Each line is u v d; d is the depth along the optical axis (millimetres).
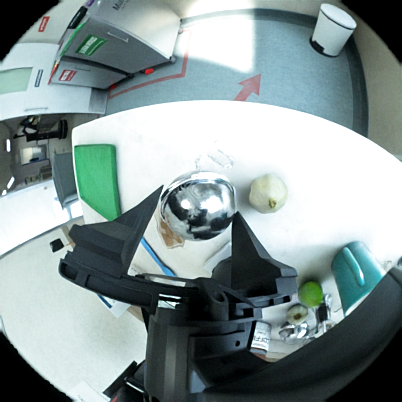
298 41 440
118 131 250
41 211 1013
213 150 181
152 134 215
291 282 79
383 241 84
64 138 2556
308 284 154
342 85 439
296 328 163
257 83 757
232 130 162
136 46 552
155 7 332
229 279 165
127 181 279
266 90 752
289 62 577
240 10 422
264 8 317
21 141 2772
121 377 68
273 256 187
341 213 125
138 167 251
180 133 193
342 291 88
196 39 759
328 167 122
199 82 926
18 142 2591
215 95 919
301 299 146
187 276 291
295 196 152
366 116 385
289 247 172
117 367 133
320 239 147
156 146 219
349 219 119
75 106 1057
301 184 144
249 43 627
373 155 80
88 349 144
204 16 571
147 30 465
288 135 135
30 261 292
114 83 1127
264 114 139
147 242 314
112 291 54
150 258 334
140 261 369
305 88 614
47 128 3373
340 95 487
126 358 174
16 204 639
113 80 1054
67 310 229
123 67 835
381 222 86
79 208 1607
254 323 54
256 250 102
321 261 152
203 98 965
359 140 88
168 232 267
